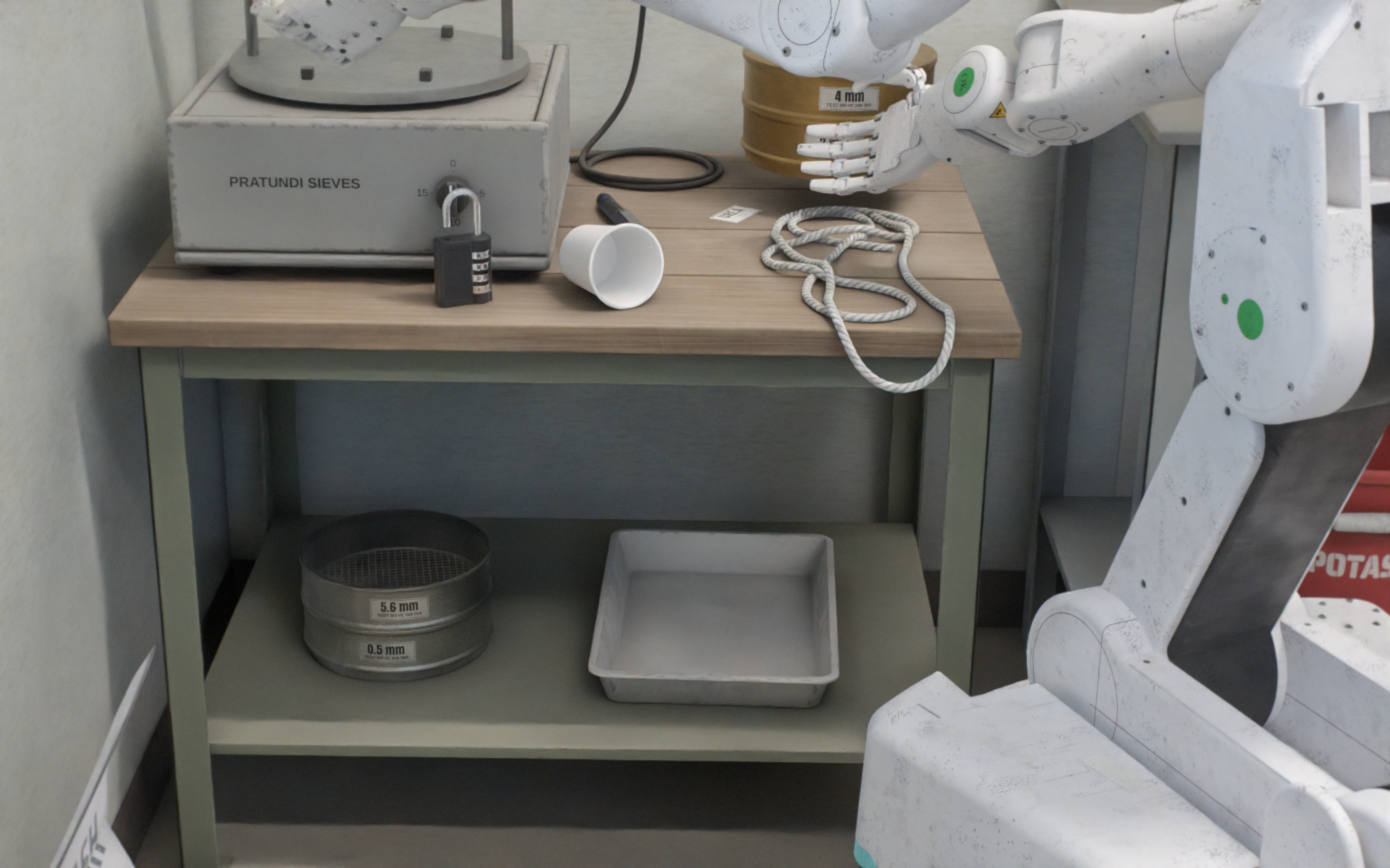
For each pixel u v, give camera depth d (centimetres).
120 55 225.0
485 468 278.8
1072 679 191.2
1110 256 268.2
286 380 270.9
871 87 229.9
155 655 243.5
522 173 211.5
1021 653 280.0
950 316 206.4
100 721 221.0
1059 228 259.9
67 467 207.9
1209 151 163.8
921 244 230.2
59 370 204.8
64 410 206.7
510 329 205.9
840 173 220.7
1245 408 164.5
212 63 259.7
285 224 213.4
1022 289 269.8
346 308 209.1
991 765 180.9
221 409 275.9
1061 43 194.2
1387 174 161.0
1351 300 156.2
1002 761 181.5
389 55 226.3
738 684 231.9
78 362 211.2
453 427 276.7
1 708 188.9
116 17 223.2
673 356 209.7
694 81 260.3
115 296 224.4
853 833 241.1
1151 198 265.3
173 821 241.4
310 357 209.9
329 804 245.0
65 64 205.3
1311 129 153.5
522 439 277.3
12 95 189.5
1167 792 177.5
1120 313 270.9
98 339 218.2
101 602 220.7
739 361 209.9
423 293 213.4
